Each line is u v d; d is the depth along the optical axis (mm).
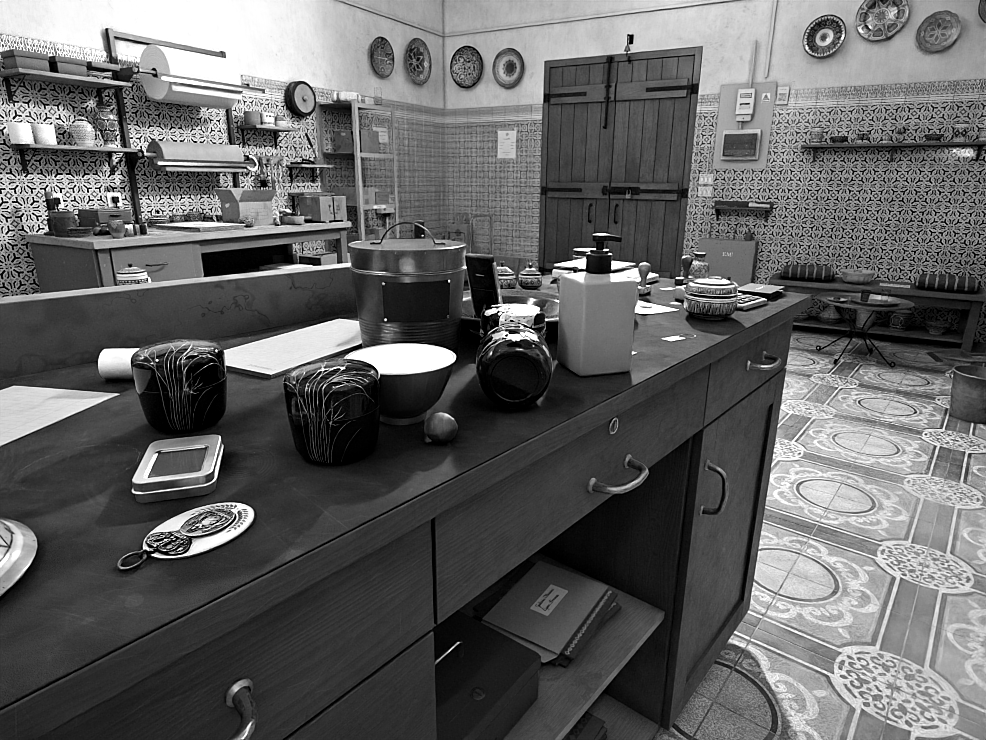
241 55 4462
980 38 4374
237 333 1075
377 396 564
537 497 706
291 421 551
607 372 823
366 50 5524
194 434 625
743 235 5468
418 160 6388
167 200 4143
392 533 493
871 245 5006
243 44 4462
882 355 4189
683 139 5528
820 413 3325
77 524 462
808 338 4909
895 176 4813
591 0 5621
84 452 582
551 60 5946
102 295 907
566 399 732
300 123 5007
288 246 4999
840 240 5106
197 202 4332
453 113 6603
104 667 337
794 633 1707
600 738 1227
